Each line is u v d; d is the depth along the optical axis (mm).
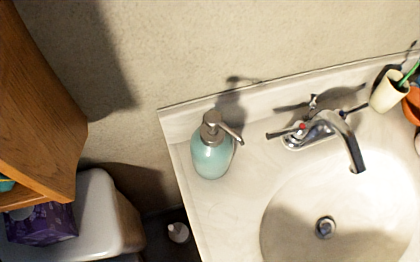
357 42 454
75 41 266
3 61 165
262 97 488
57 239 424
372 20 400
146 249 1154
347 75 519
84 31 260
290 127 484
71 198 254
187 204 465
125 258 793
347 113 500
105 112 407
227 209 464
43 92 247
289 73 485
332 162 551
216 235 441
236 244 434
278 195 529
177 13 287
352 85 575
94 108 388
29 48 221
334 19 375
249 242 436
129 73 349
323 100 577
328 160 534
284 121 550
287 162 507
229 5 299
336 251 547
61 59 279
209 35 336
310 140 514
